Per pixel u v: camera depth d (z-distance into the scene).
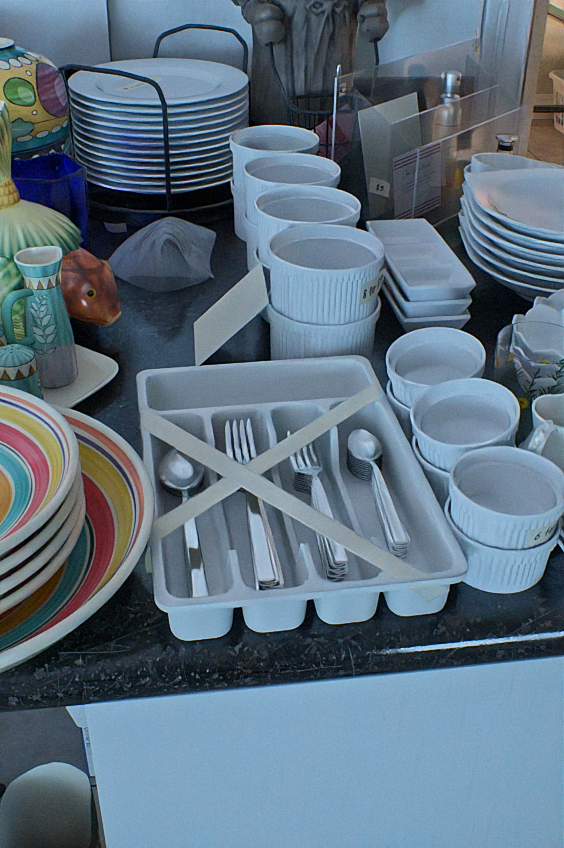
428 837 0.904
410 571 0.690
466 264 1.264
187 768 0.795
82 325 1.102
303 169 1.223
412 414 0.809
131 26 1.582
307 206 1.127
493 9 1.650
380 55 1.666
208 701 0.753
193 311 1.136
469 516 0.717
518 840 0.930
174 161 1.395
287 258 1.014
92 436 0.795
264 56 1.493
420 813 0.879
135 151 1.329
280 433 0.889
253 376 0.939
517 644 0.719
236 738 0.783
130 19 1.576
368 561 0.699
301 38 1.450
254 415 0.873
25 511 0.675
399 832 0.892
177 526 0.729
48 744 1.710
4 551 0.607
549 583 0.752
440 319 1.077
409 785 0.853
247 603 0.665
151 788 0.803
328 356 0.977
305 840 0.877
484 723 0.819
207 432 0.836
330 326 0.953
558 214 1.194
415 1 1.623
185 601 0.661
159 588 0.671
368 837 0.889
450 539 0.721
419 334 0.913
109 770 0.783
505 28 1.672
